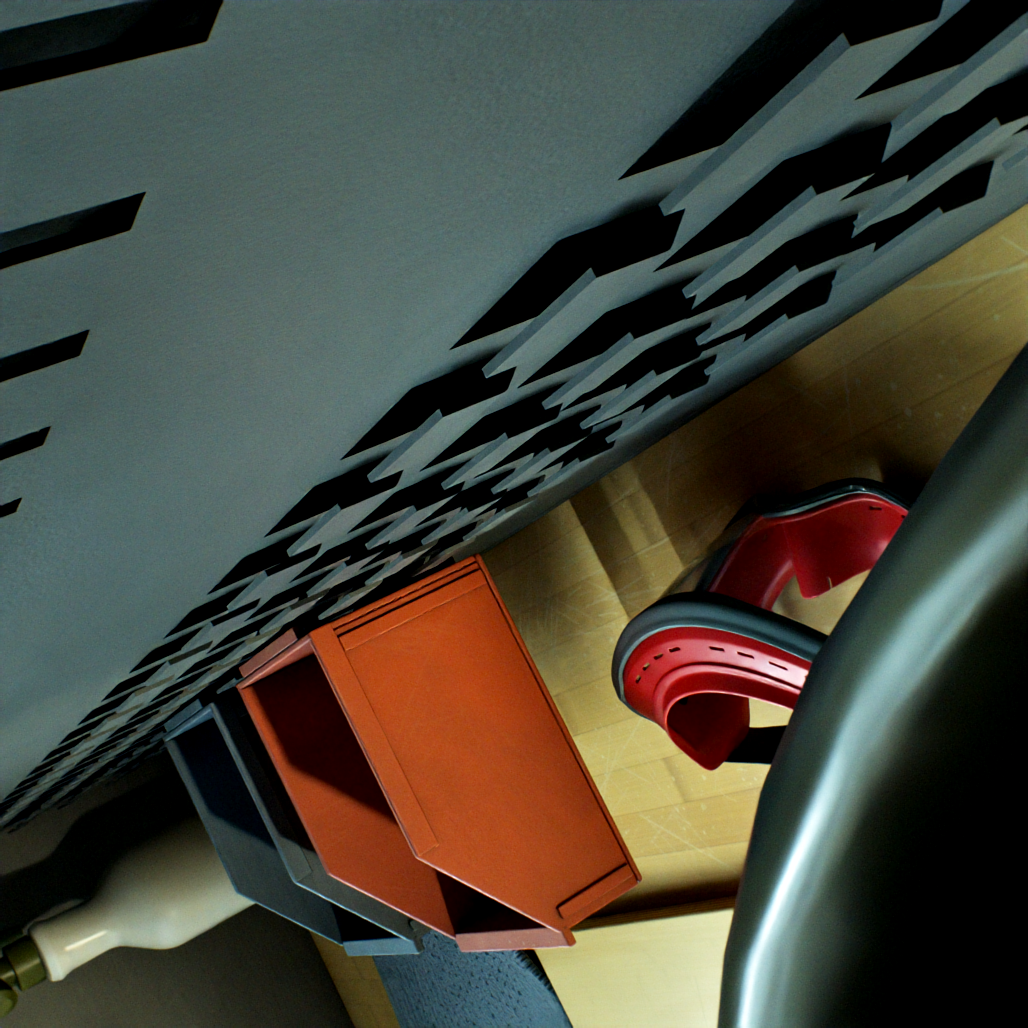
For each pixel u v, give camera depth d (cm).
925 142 46.1
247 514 26.7
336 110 11.0
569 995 79.3
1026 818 5.2
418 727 53.5
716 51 14.0
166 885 102.7
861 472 48.5
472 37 10.9
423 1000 102.9
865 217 24.7
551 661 70.5
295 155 11.4
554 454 36.4
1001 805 5.0
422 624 54.7
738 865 63.5
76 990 113.7
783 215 20.8
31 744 51.5
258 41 9.3
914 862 5.1
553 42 11.8
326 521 28.2
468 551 64.9
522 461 40.4
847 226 27.2
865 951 5.4
